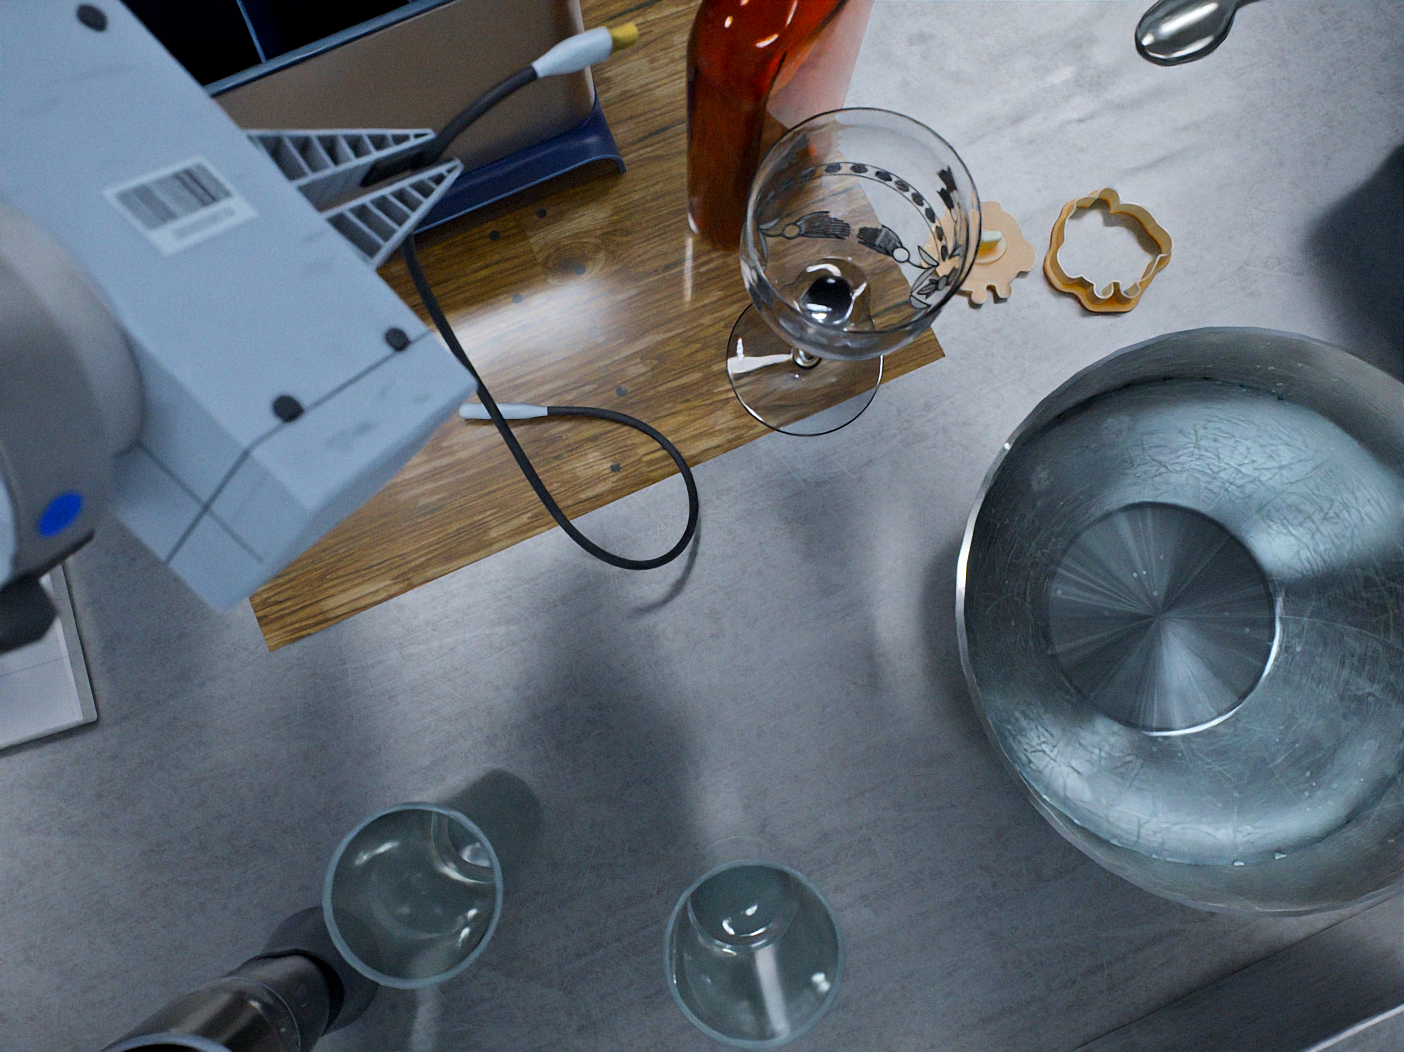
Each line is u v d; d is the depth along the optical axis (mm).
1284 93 547
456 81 432
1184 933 494
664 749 505
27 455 170
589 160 511
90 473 184
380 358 228
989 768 504
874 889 497
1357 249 537
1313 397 458
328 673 509
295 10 460
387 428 220
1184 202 540
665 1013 490
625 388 527
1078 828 435
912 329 362
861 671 510
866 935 494
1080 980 492
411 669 510
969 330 531
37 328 170
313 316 221
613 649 511
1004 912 495
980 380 528
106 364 190
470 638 512
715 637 512
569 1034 488
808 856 499
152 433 206
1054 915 495
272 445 199
